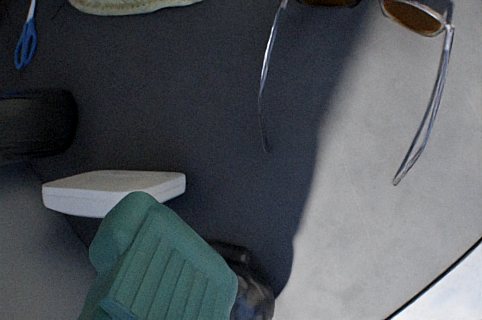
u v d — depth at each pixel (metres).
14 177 0.277
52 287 0.249
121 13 0.257
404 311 0.296
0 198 0.242
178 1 0.249
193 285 0.095
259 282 0.278
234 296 0.114
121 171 0.294
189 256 0.099
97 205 0.205
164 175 0.275
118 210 0.090
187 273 0.095
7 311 0.184
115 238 0.083
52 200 0.210
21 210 0.265
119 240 0.083
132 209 0.091
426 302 0.292
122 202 0.093
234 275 0.118
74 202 0.207
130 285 0.075
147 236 0.088
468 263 0.278
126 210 0.090
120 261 0.079
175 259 0.094
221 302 0.102
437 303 0.291
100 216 0.208
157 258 0.087
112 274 0.076
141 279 0.080
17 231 0.245
